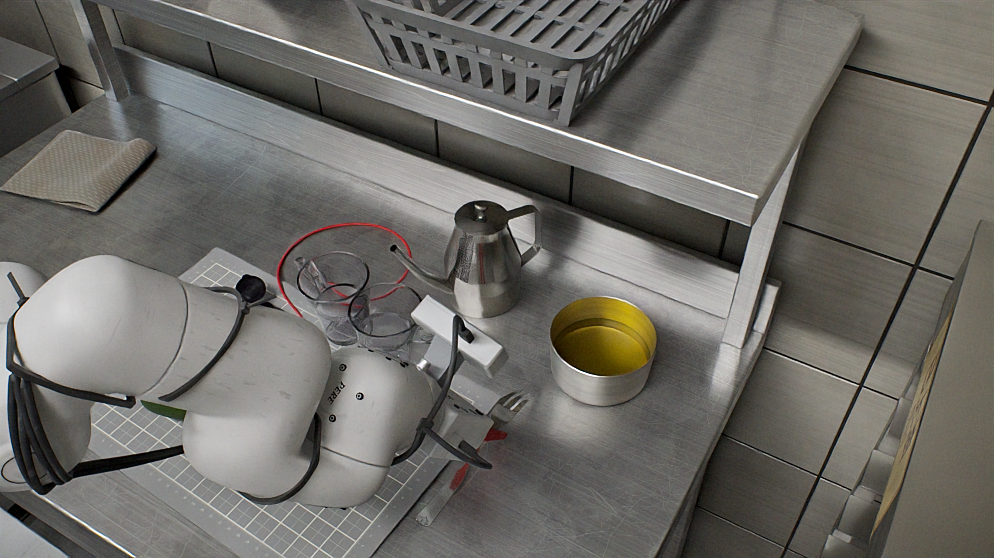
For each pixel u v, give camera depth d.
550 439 0.947
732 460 1.274
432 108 0.686
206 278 1.120
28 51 1.483
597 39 0.725
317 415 0.652
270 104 1.267
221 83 1.303
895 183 0.869
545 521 0.878
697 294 1.066
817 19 0.745
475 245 1.006
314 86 1.232
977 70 0.763
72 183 1.245
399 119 1.184
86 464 0.596
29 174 1.272
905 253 0.913
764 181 0.592
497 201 1.146
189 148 1.323
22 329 0.498
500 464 0.925
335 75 0.720
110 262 0.513
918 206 0.872
